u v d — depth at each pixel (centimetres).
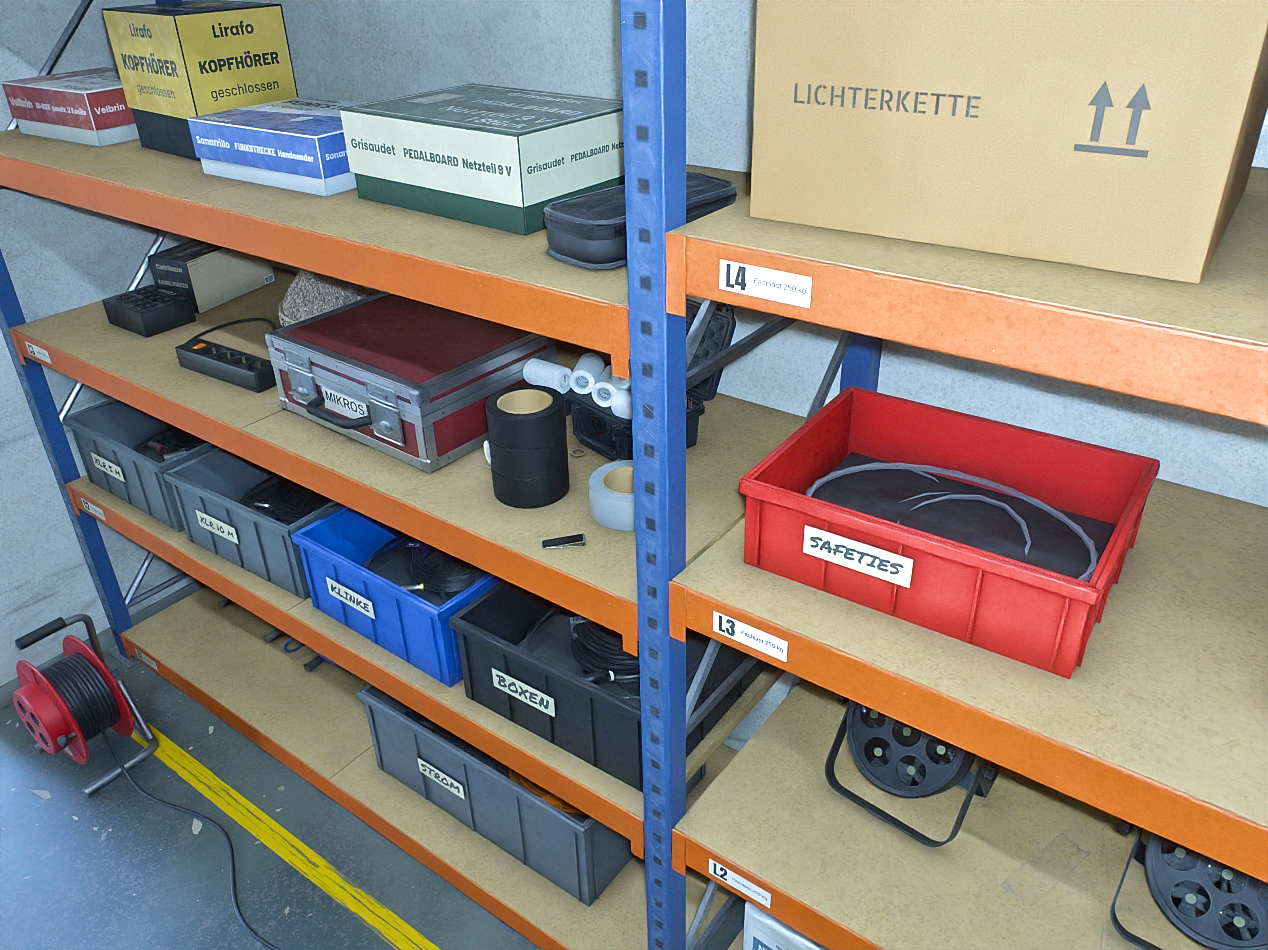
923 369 153.8
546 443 141.5
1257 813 87.3
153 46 167.9
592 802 151.6
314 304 205.0
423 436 152.4
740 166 158.4
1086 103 80.4
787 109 94.8
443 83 190.0
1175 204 79.9
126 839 213.5
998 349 82.6
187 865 207.2
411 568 189.9
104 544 249.1
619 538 138.6
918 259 88.9
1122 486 120.9
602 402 158.7
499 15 175.0
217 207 146.4
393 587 168.4
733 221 100.9
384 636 178.5
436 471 156.4
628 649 129.9
